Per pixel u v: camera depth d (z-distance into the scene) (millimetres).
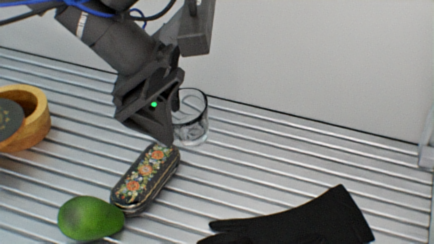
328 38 901
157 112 649
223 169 910
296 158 934
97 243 789
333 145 961
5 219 817
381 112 954
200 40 555
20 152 928
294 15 896
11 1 568
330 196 858
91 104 1031
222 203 858
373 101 946
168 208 843
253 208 847
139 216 845
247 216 835
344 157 938
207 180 890
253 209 846
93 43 616
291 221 817
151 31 1014
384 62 893
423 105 917
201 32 552
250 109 1031
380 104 944
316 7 874
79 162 917
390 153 948
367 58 899
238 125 1004
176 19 602
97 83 1081
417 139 963
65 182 878
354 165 928
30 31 1118
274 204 866
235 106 1037
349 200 849
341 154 944
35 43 1135
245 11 922
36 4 562
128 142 954
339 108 979
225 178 894
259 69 985
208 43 565
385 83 916
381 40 871
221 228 809
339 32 887
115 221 781
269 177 898
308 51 928
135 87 652
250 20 929
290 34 920
